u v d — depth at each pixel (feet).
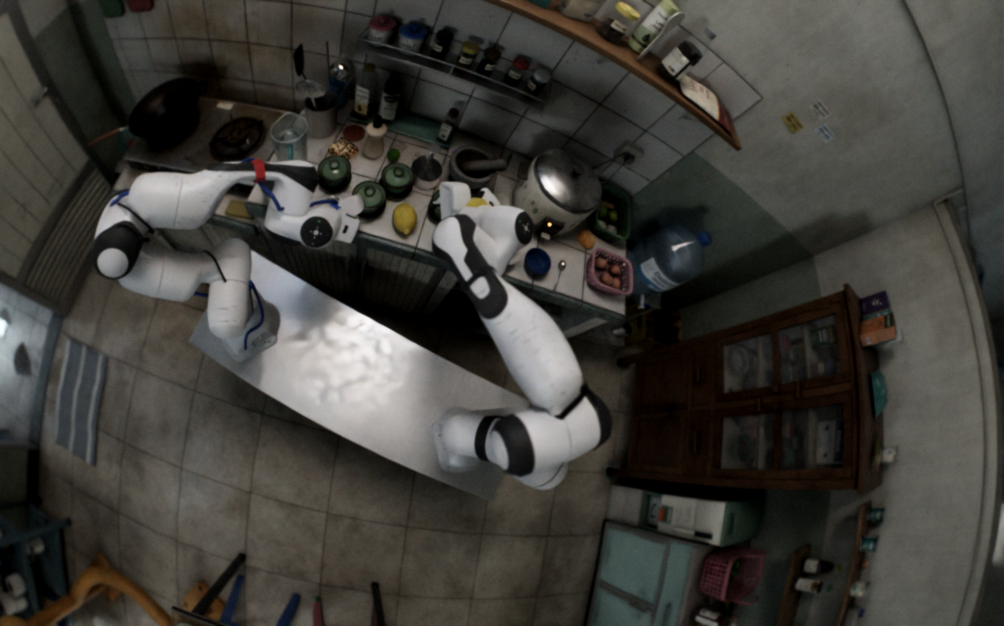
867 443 2.589
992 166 1.394
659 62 2.651
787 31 1.908
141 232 1.360
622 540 5.660
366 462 5.171
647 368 6.598
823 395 3.279
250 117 3.211
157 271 1.625
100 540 2.549
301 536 4.407
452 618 4.921
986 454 1.447
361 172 3.470
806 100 2.510
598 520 6.497
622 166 4.313
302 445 4.822
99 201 3.171
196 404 4.197
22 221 1.522
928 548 1.812
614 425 7.169
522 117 3.821
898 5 0.939
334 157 3.156
